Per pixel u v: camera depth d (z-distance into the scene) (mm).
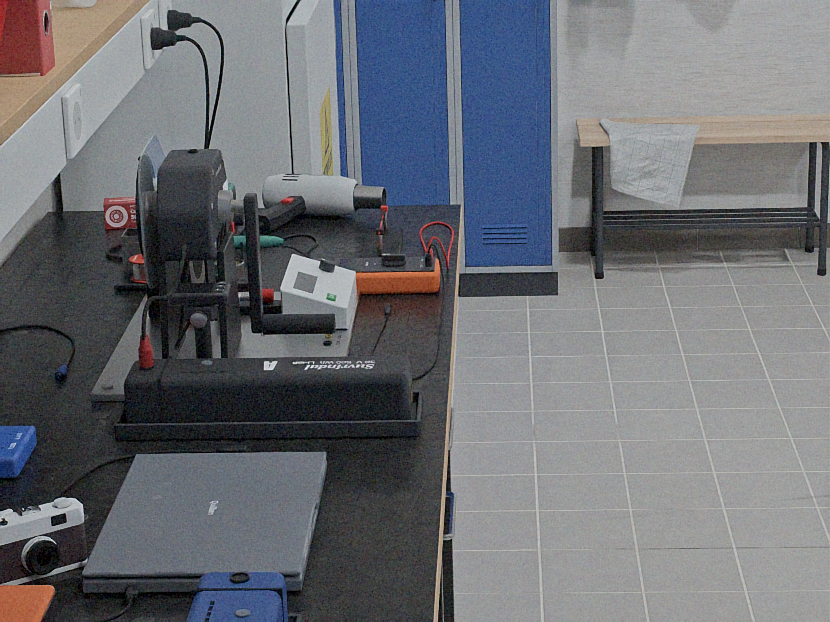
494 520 4416
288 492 2254
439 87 5763
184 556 2099
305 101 3614
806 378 5223
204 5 3563
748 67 6205
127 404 2489
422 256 3229
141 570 2069
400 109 5788
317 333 2735
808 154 6283
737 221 6137
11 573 2097
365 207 3450
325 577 2100
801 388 5153
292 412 2482
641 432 4892
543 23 5695
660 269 6191
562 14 6176
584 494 4539
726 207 6347
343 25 5717
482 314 5815
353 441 2466
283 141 3635
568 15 6176
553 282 5954
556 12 5682
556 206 5860
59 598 2071
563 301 5910
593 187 6283
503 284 5962
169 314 2693
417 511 2257
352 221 3445
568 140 6299
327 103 3970
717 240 6372
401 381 2465
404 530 2208
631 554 4228
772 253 6321
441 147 5819
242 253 3142
